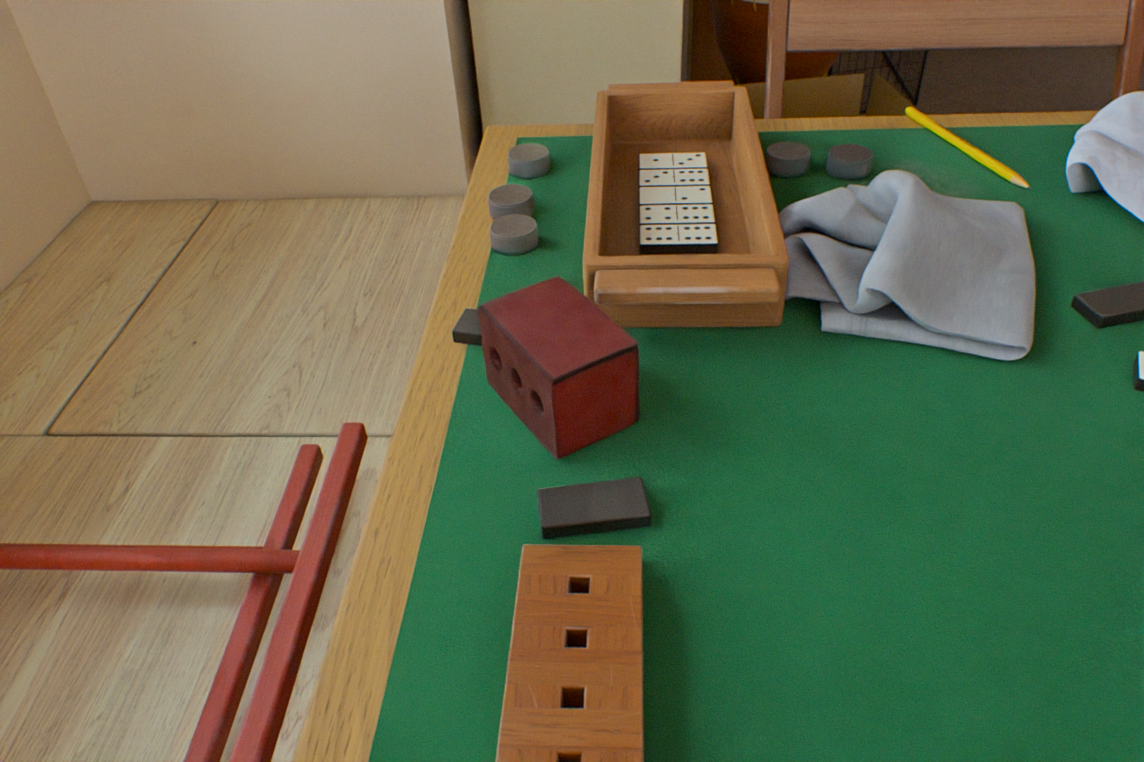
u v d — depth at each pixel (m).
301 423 0.892
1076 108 2.439
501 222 0.605
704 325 0.523
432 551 0.404
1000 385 0.472
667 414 0.468
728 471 0.434
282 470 0.841
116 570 0.690
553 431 0.435
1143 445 0.433
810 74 1.802
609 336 0.437
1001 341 0.482
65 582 0.750
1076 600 0.367
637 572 0.364
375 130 1.207
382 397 0.917
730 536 0.402
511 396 0.468
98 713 0.653
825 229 0.553
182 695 0.661
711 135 0.706
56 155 1.223
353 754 0.332
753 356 0.502
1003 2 1.005
